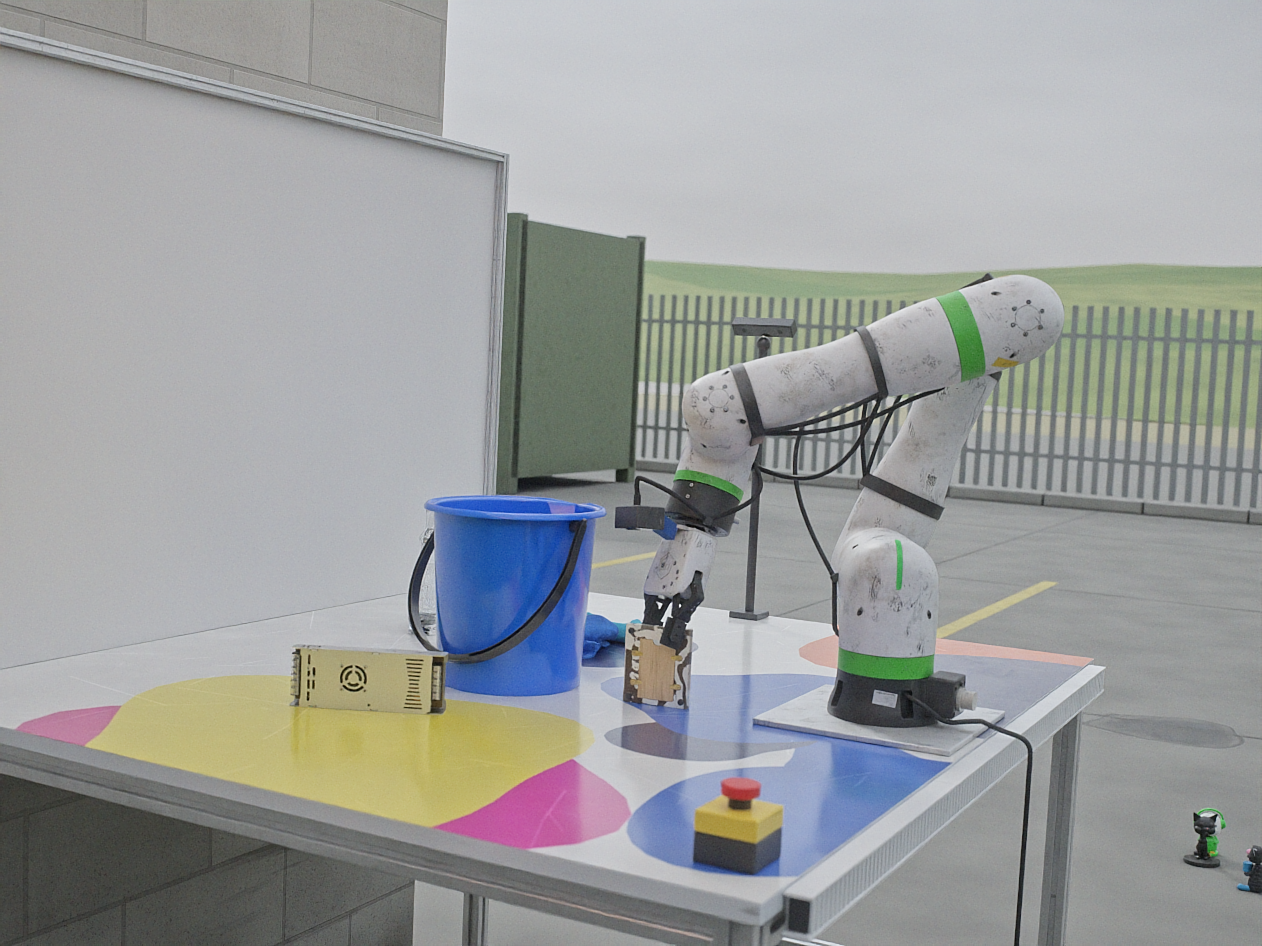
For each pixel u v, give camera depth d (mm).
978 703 2297
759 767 1879
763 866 1499
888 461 2293
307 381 2762
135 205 2371
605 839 1571
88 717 1962
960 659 2643
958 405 2260
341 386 2847
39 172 2205
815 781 1827
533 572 2184
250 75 2628
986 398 2283
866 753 1970
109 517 2373
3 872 2292
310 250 2741
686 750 1944
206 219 2508
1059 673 2557
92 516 2343
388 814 1619
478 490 3276
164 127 2411
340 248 2814
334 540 2863
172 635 2512
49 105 2211
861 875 1564
